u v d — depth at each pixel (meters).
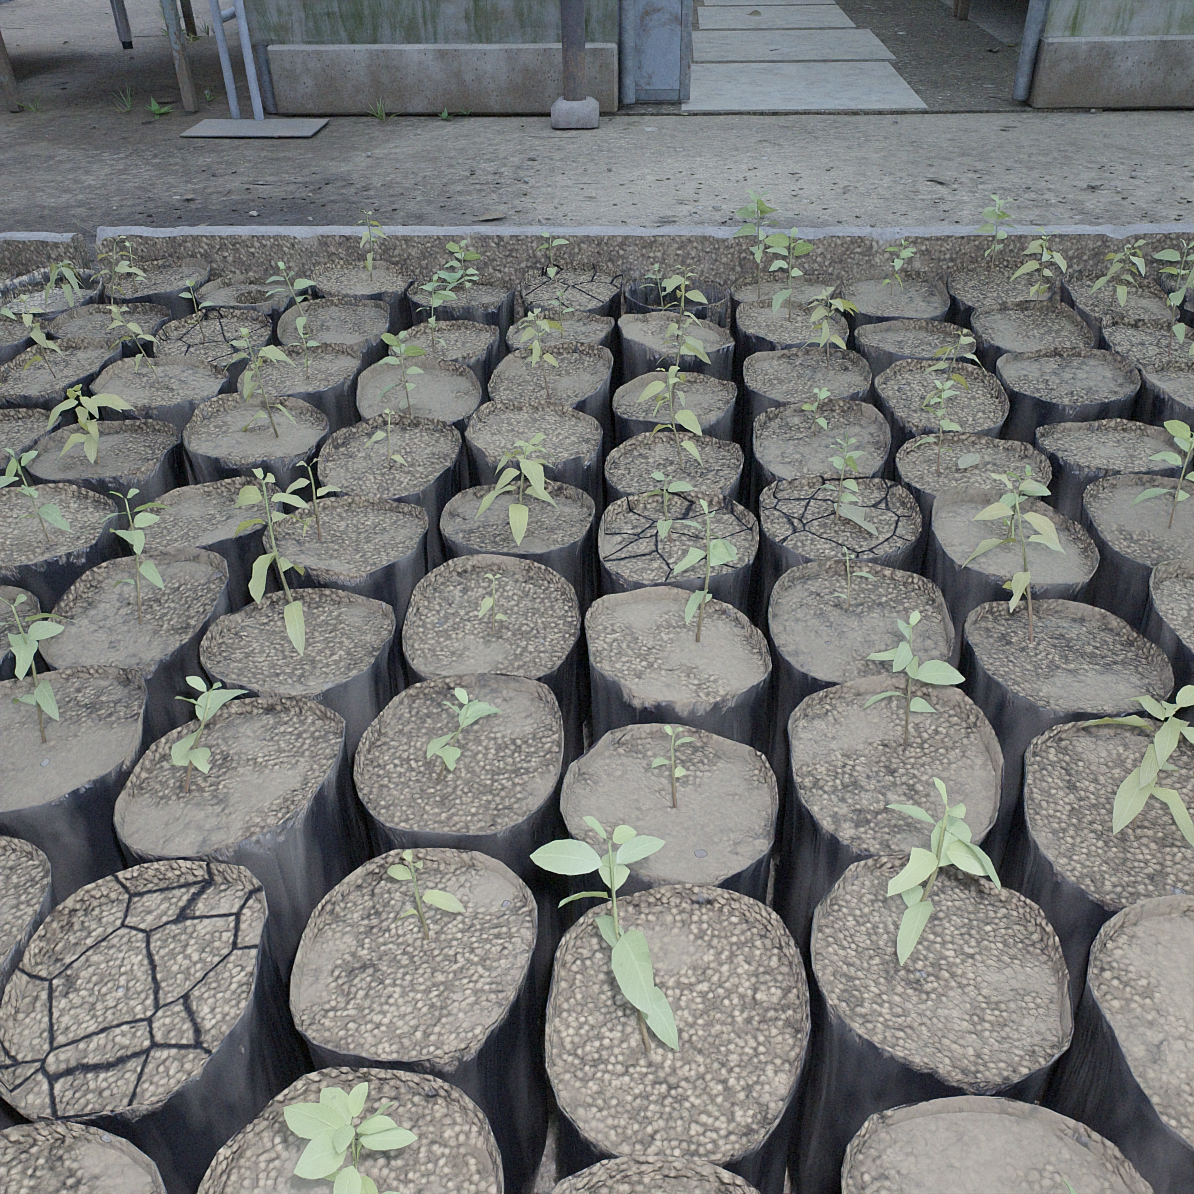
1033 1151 0.441
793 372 1.078
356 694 0.701
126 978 0.517
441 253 1.353
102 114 3.098
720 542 0.664
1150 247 1.302
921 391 1.045
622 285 1.295
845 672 0.707
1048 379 1.055
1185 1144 0.449
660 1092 0.477
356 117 3.025
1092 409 0.998
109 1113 0.456
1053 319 1.189
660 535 0.801
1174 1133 0.451
